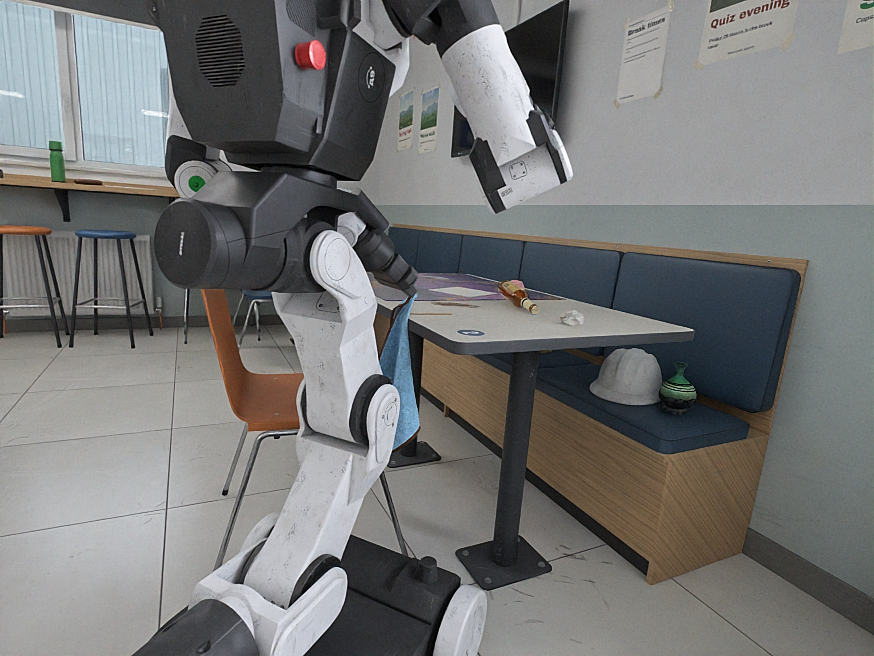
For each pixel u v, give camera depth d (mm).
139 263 3719
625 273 1921
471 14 637
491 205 737
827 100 1348
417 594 1039
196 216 609
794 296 1414
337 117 691
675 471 1344
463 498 1797
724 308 1565
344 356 891
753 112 1524
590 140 2138
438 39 666
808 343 1409
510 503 1394
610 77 2027
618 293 1950
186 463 1908
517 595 1341
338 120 695
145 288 3771
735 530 1544
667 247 1800
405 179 3944
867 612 1295
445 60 675
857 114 1289
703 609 1336
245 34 605
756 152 1520
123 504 1623
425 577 1058
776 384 1472
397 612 1032
